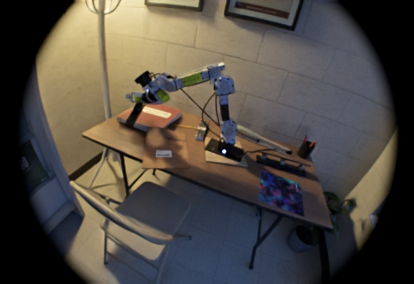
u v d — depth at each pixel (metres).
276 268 1.111
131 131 0.939
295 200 0.723
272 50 0.926
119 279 0.886
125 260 0.992
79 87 1.193
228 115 0.781
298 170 0.898
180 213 0.910
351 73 0.841
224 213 1.453
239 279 1.021
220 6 0.892
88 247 0.993
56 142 1.138
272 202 0.694
